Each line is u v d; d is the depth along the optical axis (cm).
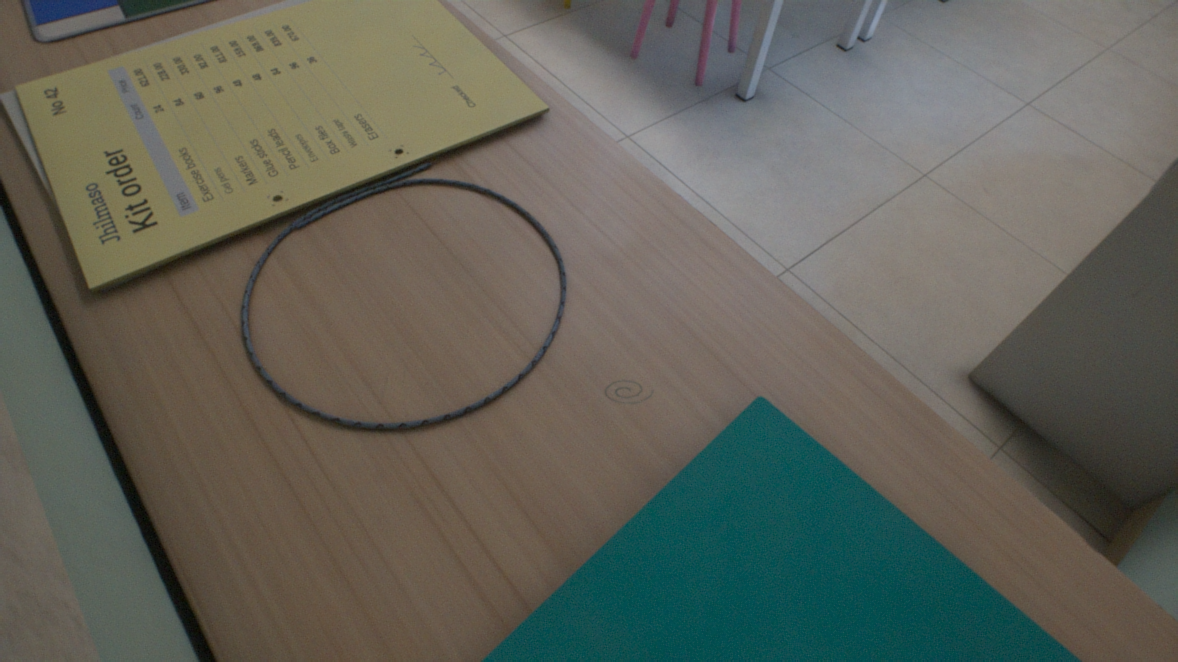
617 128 191.2
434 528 30.1
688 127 193.4
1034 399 138.9
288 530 29.6
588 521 30.8
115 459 32.8
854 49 223.8
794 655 26.8
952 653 27.3
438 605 28.3
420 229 40.4
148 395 32.9
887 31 232.1
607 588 27.9
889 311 159.0
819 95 207.1
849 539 29.8
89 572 22.1
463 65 48.9
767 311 38.6
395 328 36.2
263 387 33.6
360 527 29.9
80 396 33.4
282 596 28.0
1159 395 118.1
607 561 28.5
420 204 41.6
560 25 219.6
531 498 31.3
